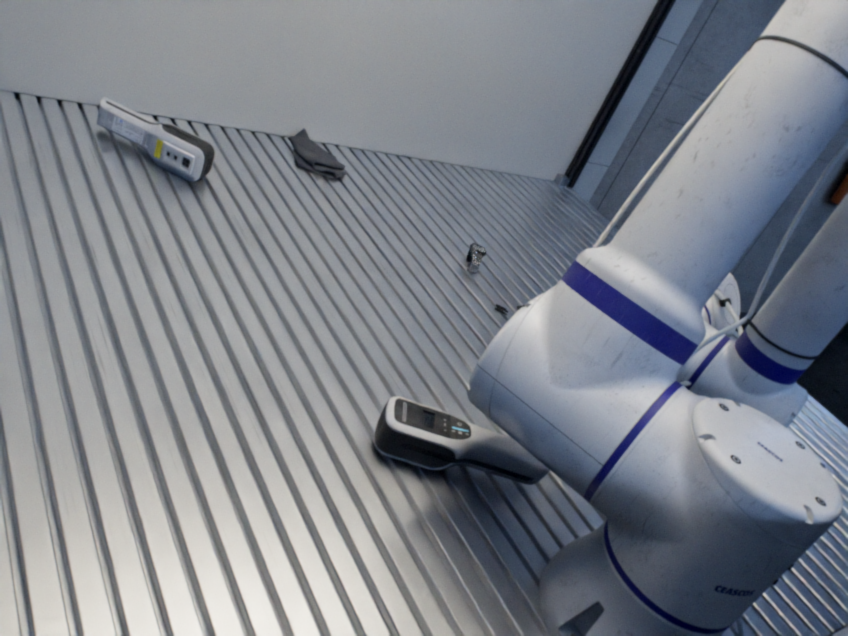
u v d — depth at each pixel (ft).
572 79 6.252
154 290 3.266
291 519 2.529
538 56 5.914
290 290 3.679
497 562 2.783
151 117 4.643
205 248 3.690
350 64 5.140
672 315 2.321
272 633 2.164
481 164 6.364
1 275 2.938
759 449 2.266
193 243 3.672
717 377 3.064
